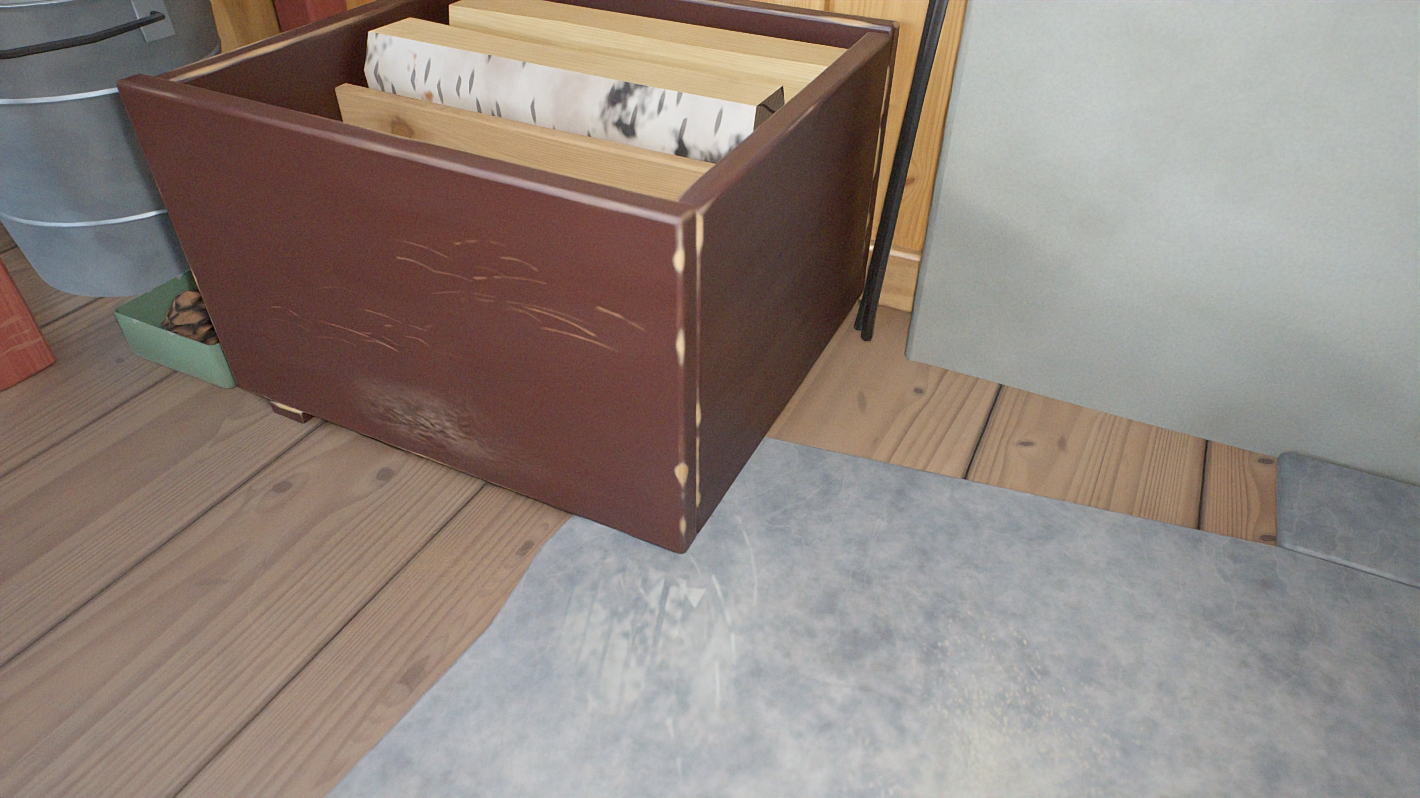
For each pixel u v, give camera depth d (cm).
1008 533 55.7
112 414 65.8
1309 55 49.9
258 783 44.3
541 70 59.6
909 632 49.9
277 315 58.7
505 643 49.1
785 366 62.0
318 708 47.4
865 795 42.6
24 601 52.8
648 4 69.6
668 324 44.1
